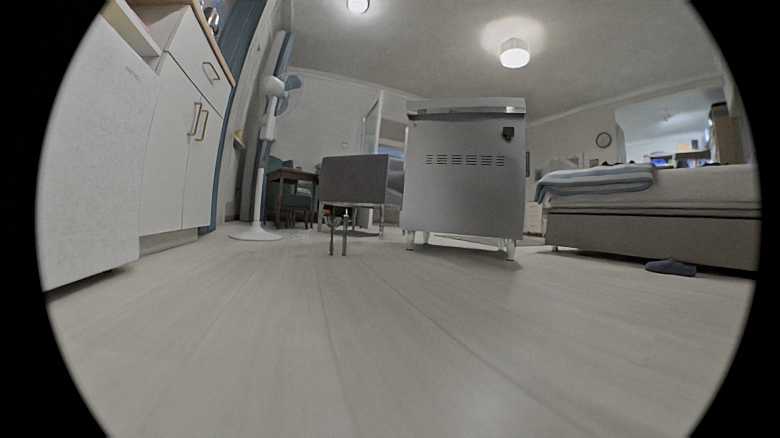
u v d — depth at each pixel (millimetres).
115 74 211
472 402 189
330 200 1983
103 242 250
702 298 349
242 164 2573
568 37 2012
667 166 3222
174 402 117
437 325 380
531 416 158
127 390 100
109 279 275
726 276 511
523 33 2194
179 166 596
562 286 632
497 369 245
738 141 1147
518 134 1106
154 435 78
